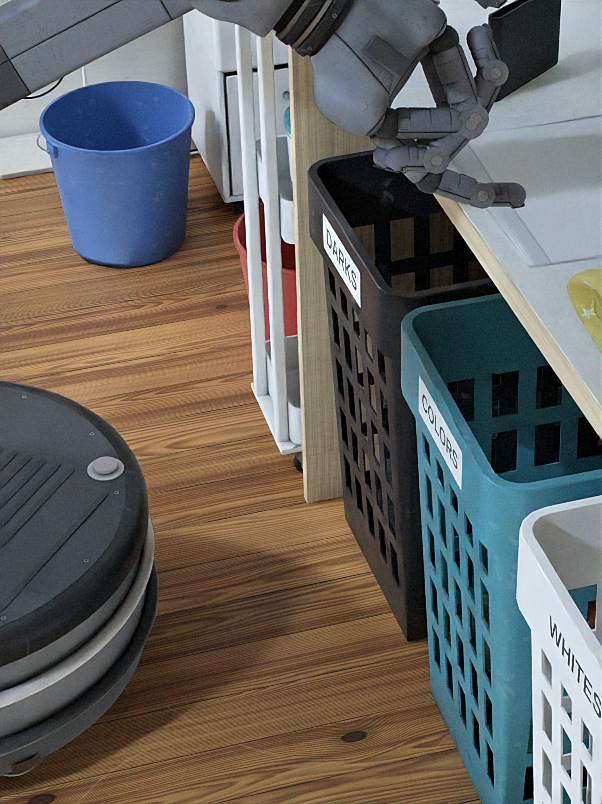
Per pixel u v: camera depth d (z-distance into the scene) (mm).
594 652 1724
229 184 3445
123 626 2418
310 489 2816
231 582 2693
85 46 1456
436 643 2456
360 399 2507
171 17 1441
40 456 2510
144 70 3616
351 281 2339
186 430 2986
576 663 1767
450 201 1768
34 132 3626
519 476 2347
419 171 1389
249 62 2603
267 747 2433
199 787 2382
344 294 2590
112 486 2454
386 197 2530
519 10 1874
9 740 2314
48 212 3548
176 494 2857
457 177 1436
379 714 2475
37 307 3286
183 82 3652
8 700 2270
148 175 3259
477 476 1961
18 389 2636
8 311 3278
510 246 1682
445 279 2668
